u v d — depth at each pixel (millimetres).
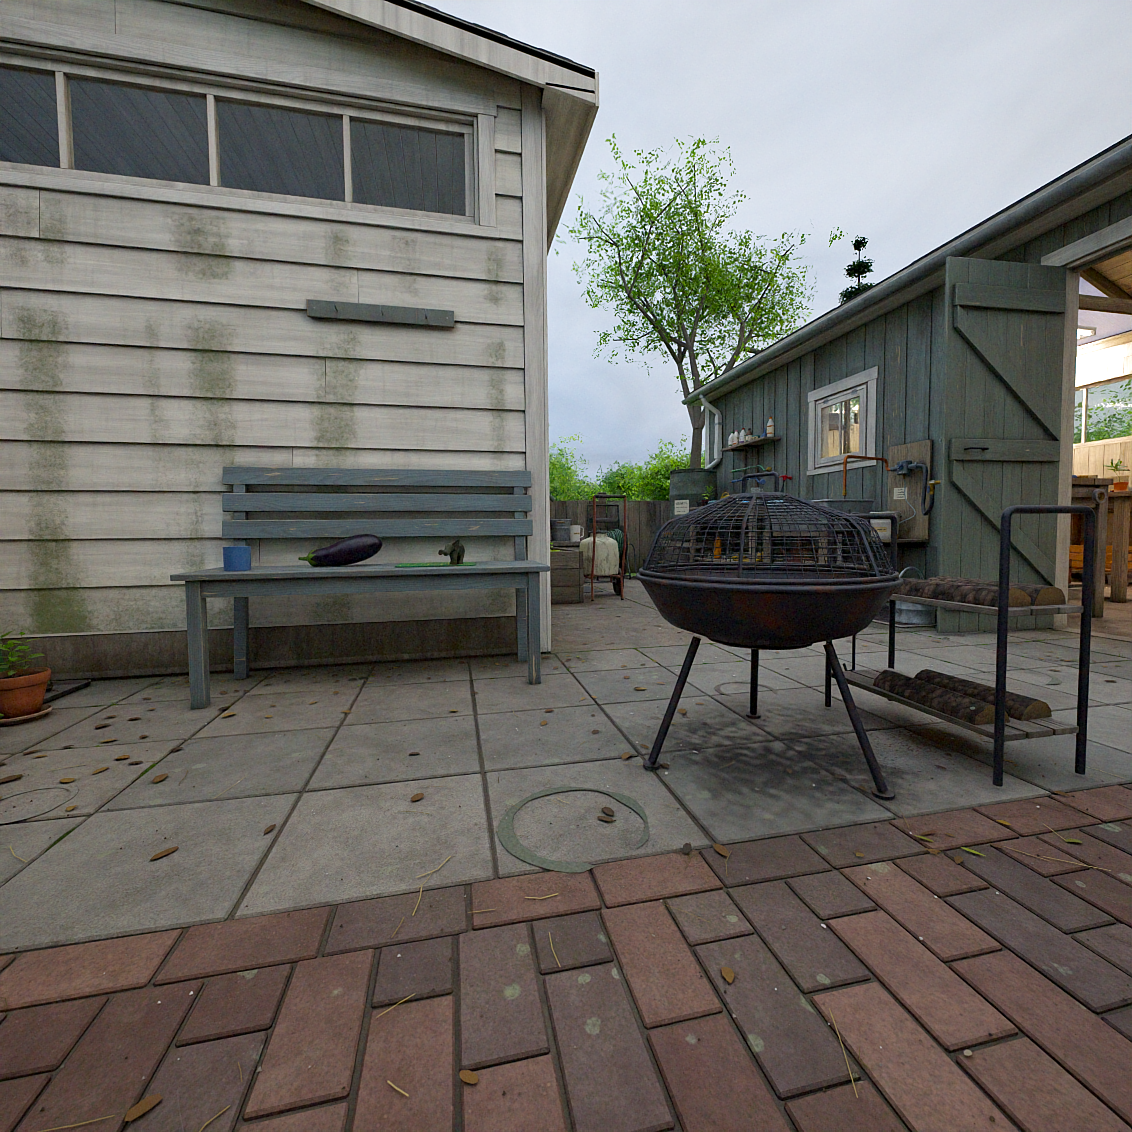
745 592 1062
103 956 728
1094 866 903
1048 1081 552
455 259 2319
